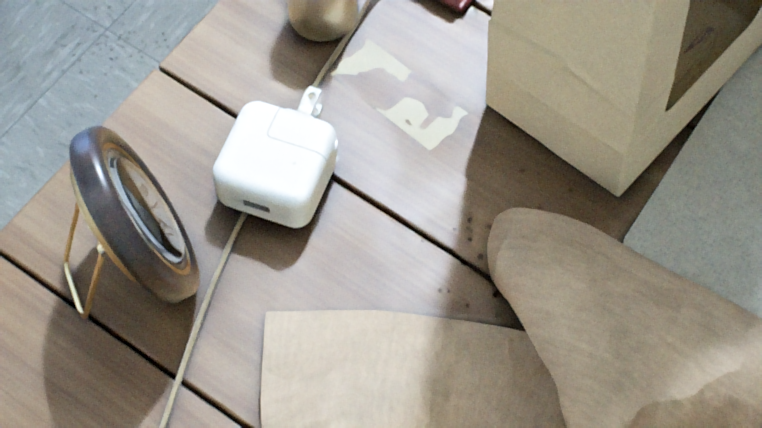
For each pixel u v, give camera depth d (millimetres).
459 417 644
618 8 610
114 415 667
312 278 696
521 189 715
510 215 694
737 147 720
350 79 747
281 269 698
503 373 661
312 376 653
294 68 751
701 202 707
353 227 708
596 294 652
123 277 698
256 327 685
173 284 640
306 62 752
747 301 683
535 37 667
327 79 747
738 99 733
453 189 716
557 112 692
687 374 643
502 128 731
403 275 695
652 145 700
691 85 736
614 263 667
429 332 668
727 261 692
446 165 722
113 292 695
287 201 681
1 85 1782
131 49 1802
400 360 653
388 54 752
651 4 584
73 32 1816
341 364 652
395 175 721
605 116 668
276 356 671
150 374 675
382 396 634
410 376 646
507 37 679
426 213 710
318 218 710
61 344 683
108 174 617
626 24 611
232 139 696
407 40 757
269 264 699
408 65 750
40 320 689
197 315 688
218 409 673
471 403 648
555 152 720
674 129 714
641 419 635
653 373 639
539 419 656
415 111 736
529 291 657
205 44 759
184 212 713
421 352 657
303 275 696
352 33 757
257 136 695
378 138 730
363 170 722
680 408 641
